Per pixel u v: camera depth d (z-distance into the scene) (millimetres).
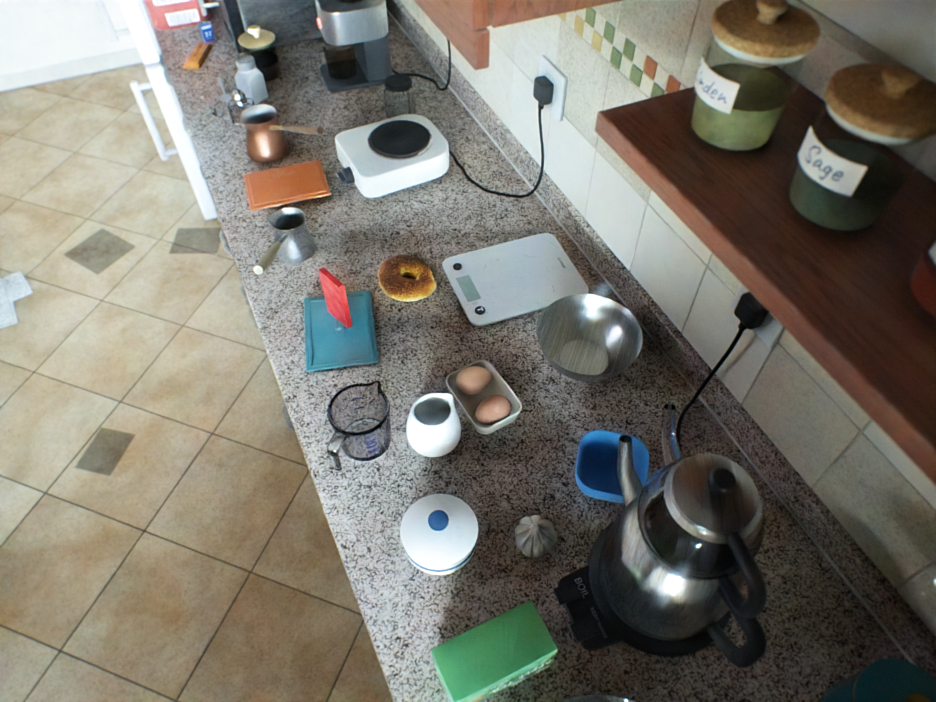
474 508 946
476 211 1327
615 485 966
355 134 1378
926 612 800
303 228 1198
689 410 1052
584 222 1238
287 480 1957
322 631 1703
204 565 1800
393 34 1744
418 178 1350
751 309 854
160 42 1703
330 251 1252
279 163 1409
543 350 1032
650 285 1117
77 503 1901
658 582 733
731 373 995
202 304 2363
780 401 915
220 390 2144
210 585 1768
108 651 1664
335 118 1511
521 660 755
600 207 1178
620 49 973
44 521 1866
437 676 812
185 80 1597
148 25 2005
